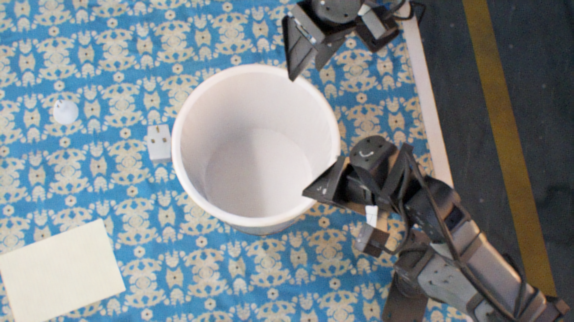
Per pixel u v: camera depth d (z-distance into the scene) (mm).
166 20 1655
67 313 1501
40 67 1622
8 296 1505
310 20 1209
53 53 1631
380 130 1606
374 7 1188
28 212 1547
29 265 1521
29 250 1528
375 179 1112
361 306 1517
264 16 1663
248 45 1645
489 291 1109
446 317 1516
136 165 1576
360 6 1122
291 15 1226
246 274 1527
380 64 1642
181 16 1658
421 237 1543
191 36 1647
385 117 1614
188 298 1513
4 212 1546
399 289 1511
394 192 1117
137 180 1568
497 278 1108
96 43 1638
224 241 1542
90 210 1551
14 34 1639
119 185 1565
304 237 1548
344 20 1140
